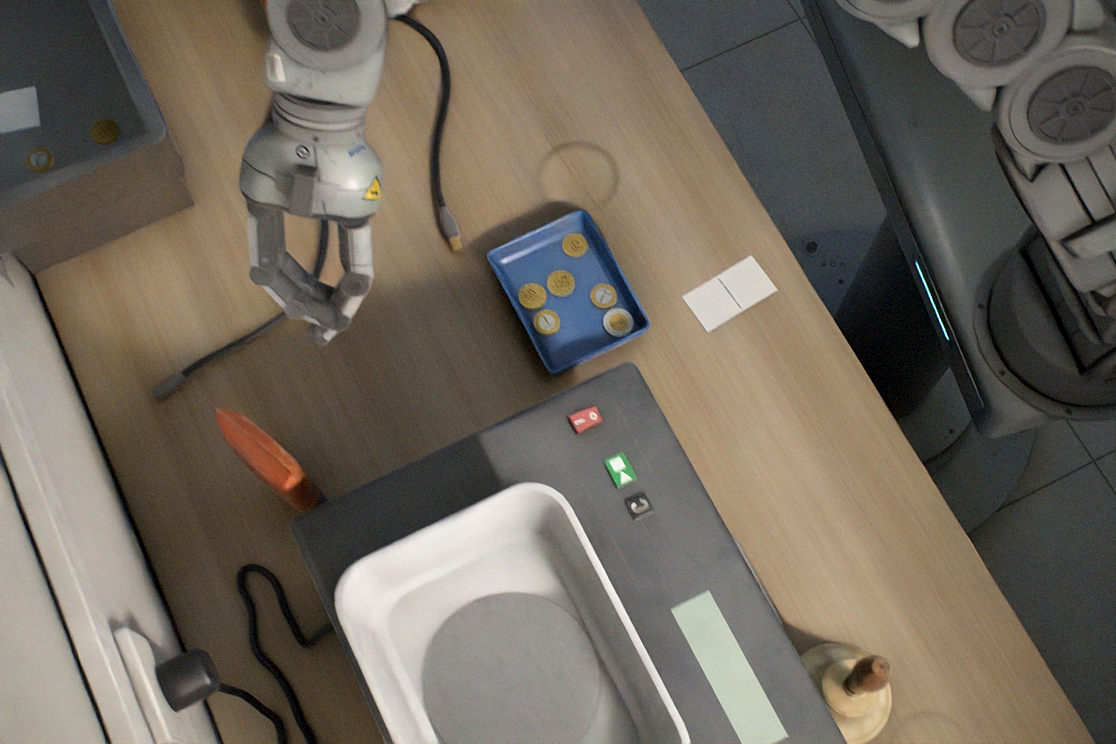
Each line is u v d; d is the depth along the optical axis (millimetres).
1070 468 2096
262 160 883
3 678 663
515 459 982
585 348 1189
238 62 1296
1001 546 2056
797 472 1151
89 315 1210
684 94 1277
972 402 1275
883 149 1332
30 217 1108
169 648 1072
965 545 1128
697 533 962
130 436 1171
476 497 973
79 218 1141
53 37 1206
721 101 2323
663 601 946
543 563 952
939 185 1302
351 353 1194
